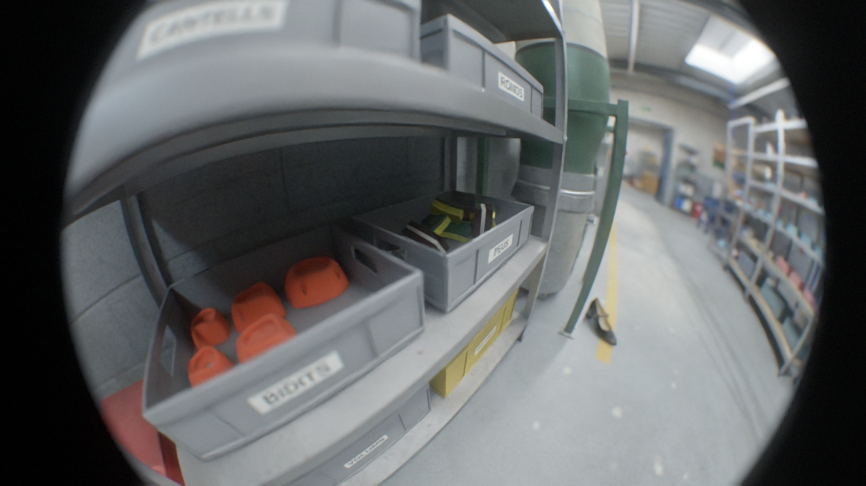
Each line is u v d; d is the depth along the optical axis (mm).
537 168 820
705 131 2358
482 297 419
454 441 481
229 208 334
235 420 113
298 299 345
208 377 146
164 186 190
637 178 8548
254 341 229
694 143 2749
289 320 318
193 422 69
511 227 505
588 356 718
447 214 591
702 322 671
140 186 128
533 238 680
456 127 460
